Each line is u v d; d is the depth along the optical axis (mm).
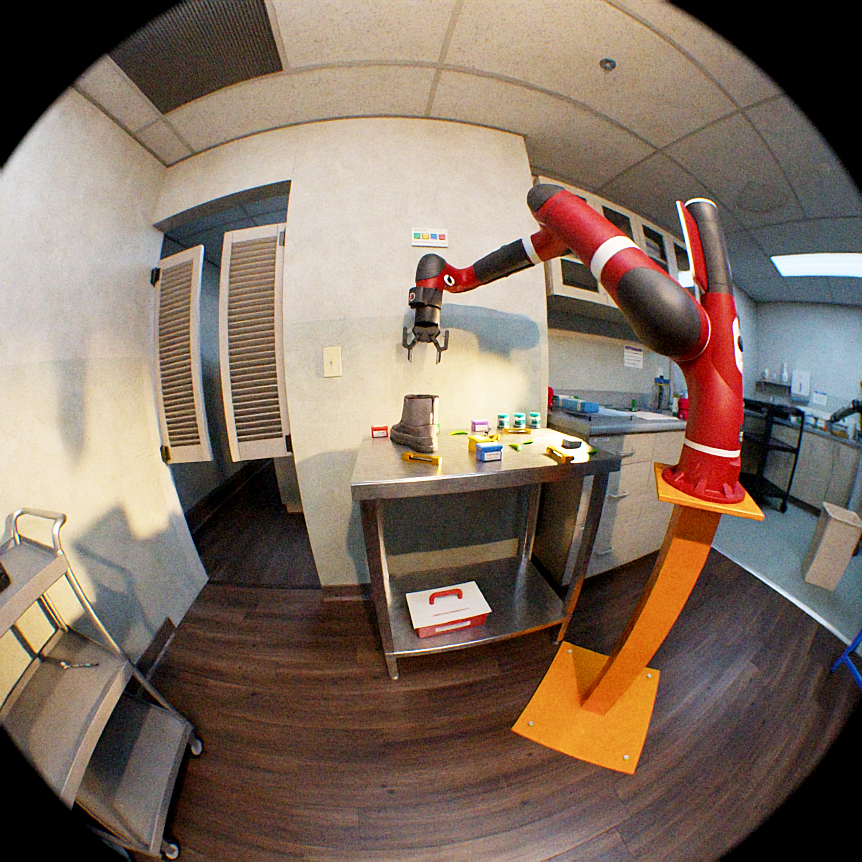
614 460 710
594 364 1560
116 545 665
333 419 1101
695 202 247
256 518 2123
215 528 1903
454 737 621
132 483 825
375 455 813
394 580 1205
